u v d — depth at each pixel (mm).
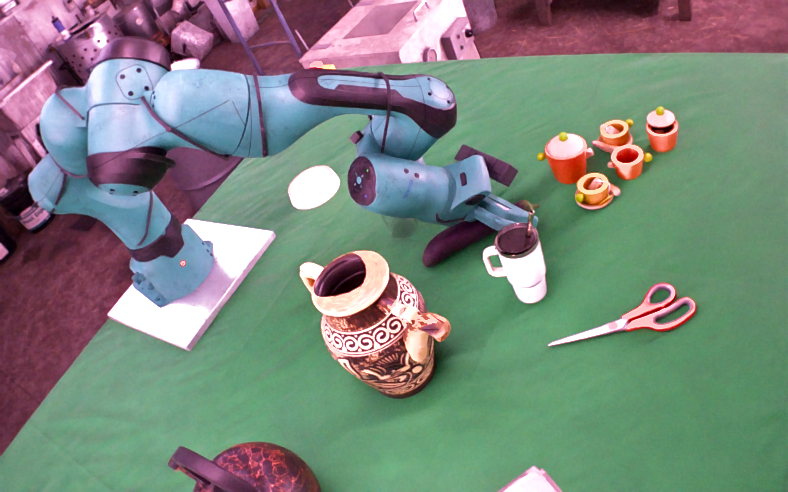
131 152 694
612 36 2996
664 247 846
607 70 1228
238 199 1392
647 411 681
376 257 737
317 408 871
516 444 717
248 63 4672
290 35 2751
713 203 867
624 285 827
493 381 797
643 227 889
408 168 823
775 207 814
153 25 5028
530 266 796
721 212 849
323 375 913
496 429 743
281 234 1224
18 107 4078
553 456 688
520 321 852
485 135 1214
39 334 2959
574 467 667
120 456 936
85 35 4356
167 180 3668
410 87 796
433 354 826
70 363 2666
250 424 893
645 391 701
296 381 924
